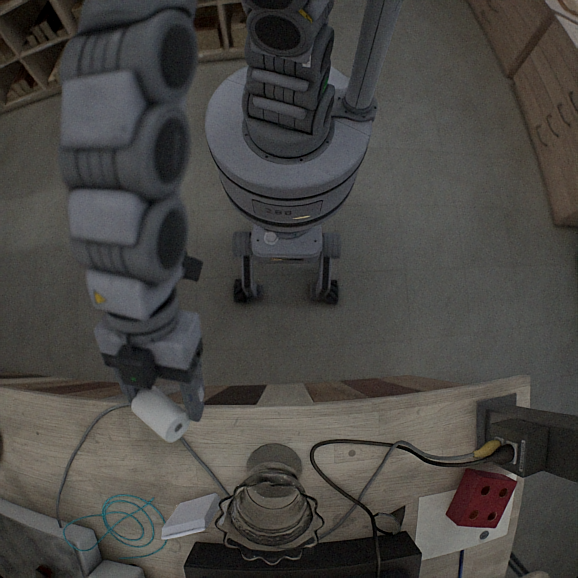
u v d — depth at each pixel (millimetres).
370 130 696
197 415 382
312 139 626
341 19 1923
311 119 579
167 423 360
